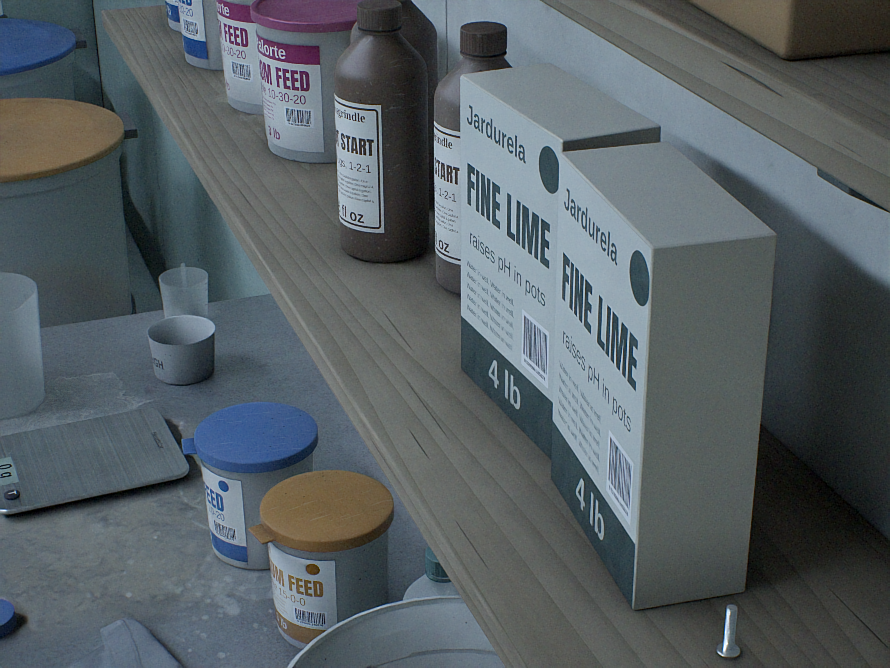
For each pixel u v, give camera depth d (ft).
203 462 5.322
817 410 3.145
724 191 2.676
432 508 3.070
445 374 3.572
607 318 2.710
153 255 11.929
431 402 3.454
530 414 3.276
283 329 7.084
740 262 2.515
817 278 3.069
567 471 3.043
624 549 2.767
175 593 5.286
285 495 4.978
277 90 4.753
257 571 5.397
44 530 5.635
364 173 4.021
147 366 6.771
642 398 2.588
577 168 2.784
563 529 3.001
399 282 4.025
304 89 4.704
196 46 5.685
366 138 3.977
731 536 2.748
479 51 3.712
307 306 3.901
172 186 10.535
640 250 2.516
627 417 2.670
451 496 3.109
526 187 3.092
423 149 4.055
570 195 2.826
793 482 3.146
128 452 6.005
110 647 4.985
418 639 3.917
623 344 2.646
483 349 3.445
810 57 1.652
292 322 3.923
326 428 6.278
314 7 4.773
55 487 5.783
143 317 7.207
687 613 2.760
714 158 3.387
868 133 1.454
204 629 5.108
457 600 3.902
